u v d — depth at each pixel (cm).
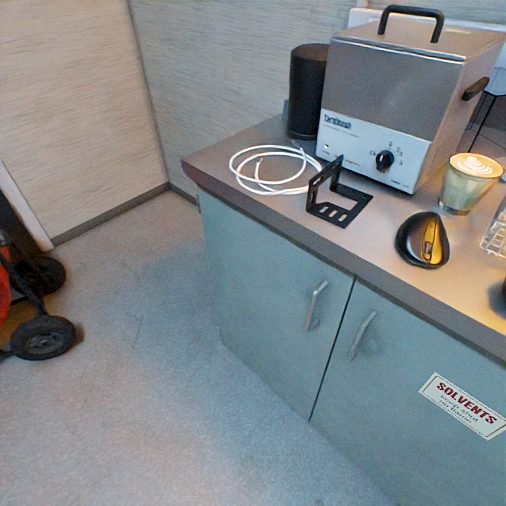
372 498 95.3
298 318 71.1
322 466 101.1
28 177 147.2
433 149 49.8
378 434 73.4
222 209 69.3
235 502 95.0
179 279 155.9
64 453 104.3
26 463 102.5
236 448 104.8
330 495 95.9
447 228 49.9
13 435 108.2
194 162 64.9
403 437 66.8
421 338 48.9
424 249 44.1
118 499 95.7
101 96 153.2
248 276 77.0
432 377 51.6
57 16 127.3
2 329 137.2
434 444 60.6
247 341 99.8
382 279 45.1
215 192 63.4
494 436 49.0
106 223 186.4
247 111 126.8
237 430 108.6
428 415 57.4
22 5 118.6
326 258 54.3
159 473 100.2
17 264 136.4
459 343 44.5
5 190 143.4
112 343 132.0
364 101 51.7
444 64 42.0
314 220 51.6
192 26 123.5
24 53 125.4
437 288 41.6
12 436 108.0
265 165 63.8
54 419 111.6
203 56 127.7
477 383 45.9
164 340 132.7
